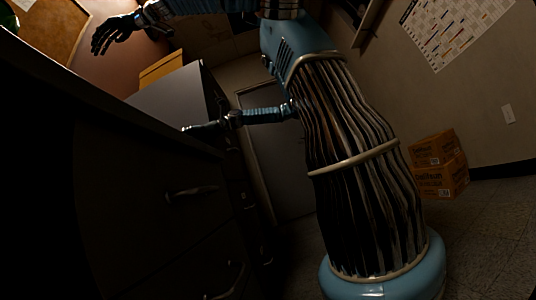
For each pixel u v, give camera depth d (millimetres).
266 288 604
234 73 2546
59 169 81
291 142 2326
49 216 73
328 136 415
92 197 93
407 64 1072
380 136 380
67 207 73
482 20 267
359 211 359
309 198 2156
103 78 676
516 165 274
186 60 963
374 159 373
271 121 718
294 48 484
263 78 2478
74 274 60
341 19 1680
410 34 885
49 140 92
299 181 2213
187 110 732
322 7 1915
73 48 414
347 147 375
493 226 248
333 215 397
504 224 197
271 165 2288
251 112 703
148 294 101
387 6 944
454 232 432
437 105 904
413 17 766
